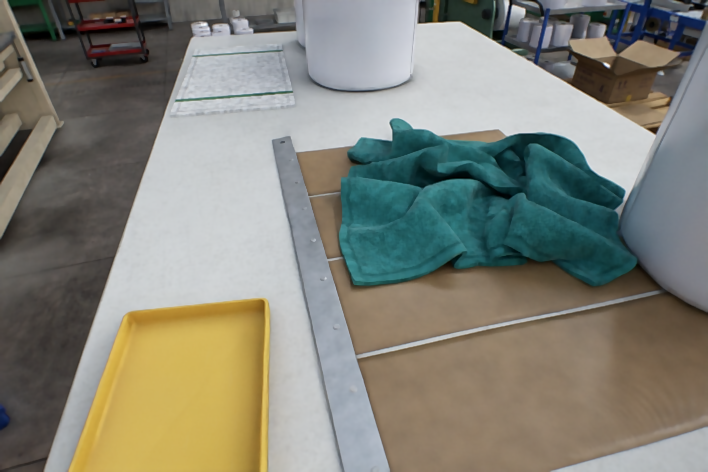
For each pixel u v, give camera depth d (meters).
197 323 0.339
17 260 2.745
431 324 0.339
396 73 0.733
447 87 0.755
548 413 0.280
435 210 0.399
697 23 4.965
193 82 0.773
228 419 0.276
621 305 0.353
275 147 0.573
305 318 0.346
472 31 1.064
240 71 0.819
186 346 0.321
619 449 0.261
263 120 0.649
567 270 0.382
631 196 0.403
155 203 0.477
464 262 0.389
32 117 4.123
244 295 0.366
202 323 0.339
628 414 0.279
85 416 0.281
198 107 0.681
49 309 2.415
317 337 0.327
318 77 0.751
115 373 0.301
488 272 0.385
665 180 0.345
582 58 3.988
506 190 0.457
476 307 0.353
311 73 0.768
